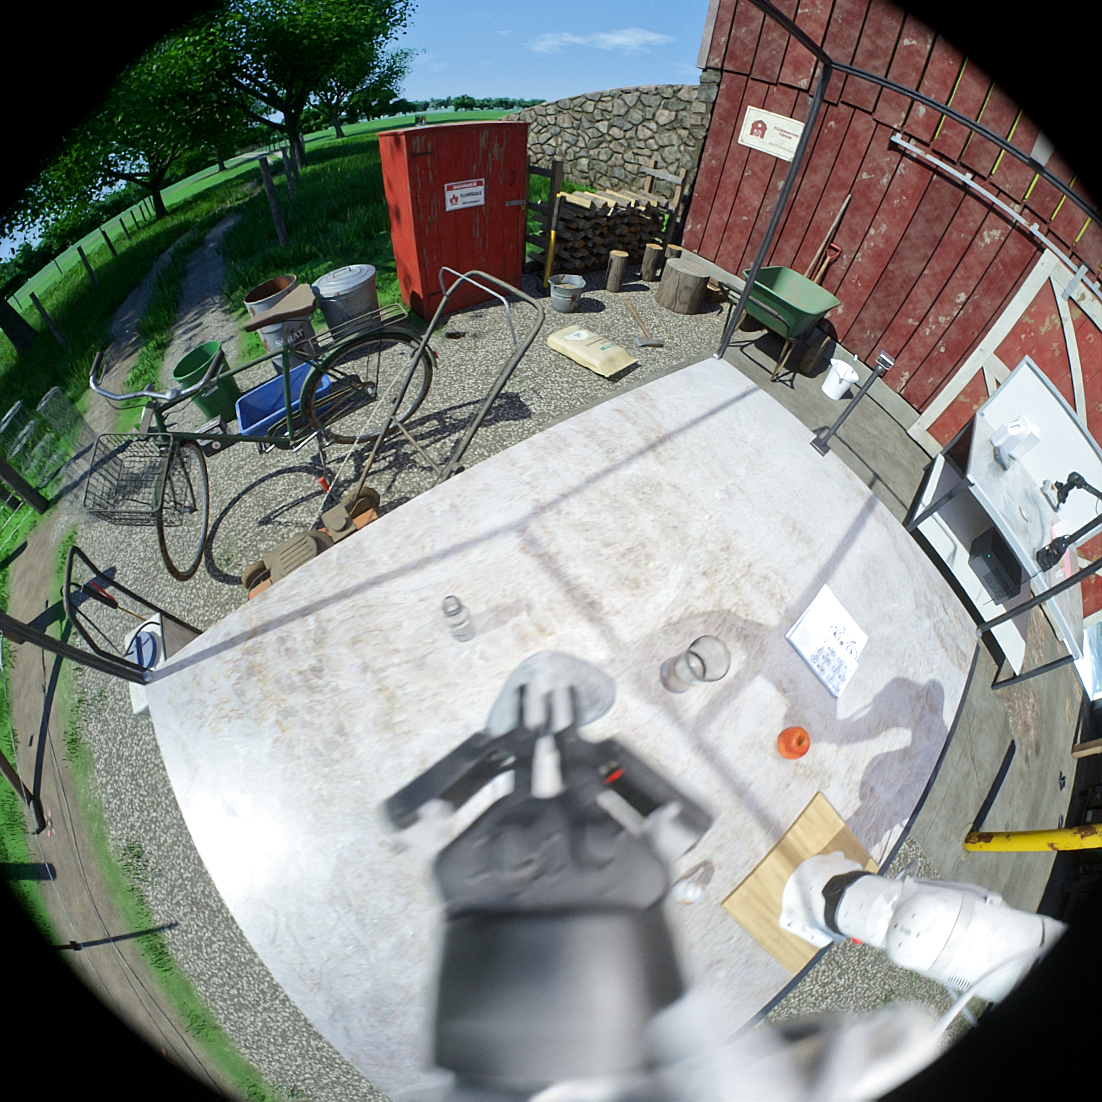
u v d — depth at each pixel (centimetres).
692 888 44.3
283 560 119.7
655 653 69.0
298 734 55.9
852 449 229.7
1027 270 94.5
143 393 81.0
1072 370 95.7
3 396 211.5
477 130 152.6
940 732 60.7
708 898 47.1
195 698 55.0
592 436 93.5
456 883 9.0
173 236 500.7
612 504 84.1
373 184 496.9
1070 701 133.8
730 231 282.4
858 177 158.6
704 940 42.8
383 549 74.9
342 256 319.9
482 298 269.4
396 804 11.1
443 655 66.0
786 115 159.6
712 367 114.6
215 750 51.2
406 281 241.7
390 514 78.9
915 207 139.9
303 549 122.1
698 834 11.6
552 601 72.6
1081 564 130.8
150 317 268.7
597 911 6.9
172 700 53.6
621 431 95.2
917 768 56.9
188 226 552.1
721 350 114.8
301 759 53.9
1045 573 102.4
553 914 6.8
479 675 64.9
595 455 90.5
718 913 45.5
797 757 56.0
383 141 149.0
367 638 66.0
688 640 70.6
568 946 5.9
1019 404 138.5
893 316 212.5
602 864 9.7
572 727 16.2
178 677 56.2
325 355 132.6
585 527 80.8
